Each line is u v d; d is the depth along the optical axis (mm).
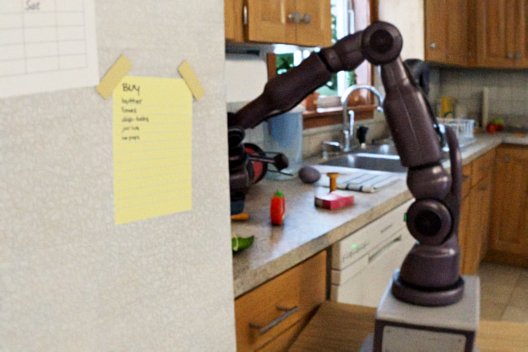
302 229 1162
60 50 372
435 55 2639
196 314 542
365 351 887
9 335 359
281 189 1592
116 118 428
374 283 1438
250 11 1308
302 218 1255
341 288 1257
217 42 522
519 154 2974
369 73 2672
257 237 1111
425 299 773
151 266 481
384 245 1451
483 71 3536
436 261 768
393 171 2190
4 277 353
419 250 788
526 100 3373
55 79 373
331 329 1068
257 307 996
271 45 1476
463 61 3165
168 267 500
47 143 375
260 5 1340
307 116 2119
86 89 399
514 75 3393
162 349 504
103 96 412
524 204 3013
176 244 507
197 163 519
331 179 1470
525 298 2674
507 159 3001
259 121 862
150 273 481
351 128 2376
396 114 770
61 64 375
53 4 360
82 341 419
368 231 1339
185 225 515
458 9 3001
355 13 2644
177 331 520
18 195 358
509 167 3031
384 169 2216
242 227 1190
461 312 746
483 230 3015
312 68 793
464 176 2268
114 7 409
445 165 1965
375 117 2796
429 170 769
